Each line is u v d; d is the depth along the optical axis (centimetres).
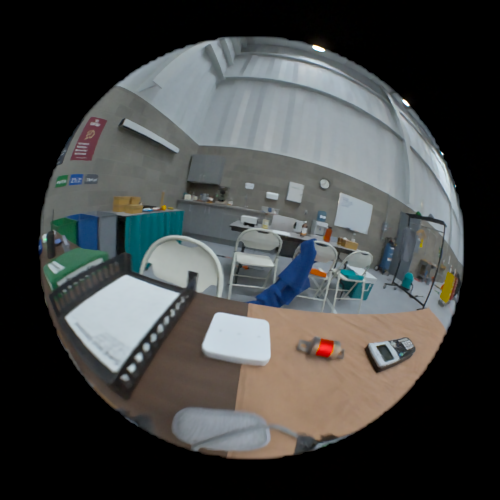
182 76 163.7
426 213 372.7
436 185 321.4
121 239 195.8
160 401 11.1
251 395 16.4
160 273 71.7
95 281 29.7
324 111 336.7
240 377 19.6
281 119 361.3
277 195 389.7
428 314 35.2
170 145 241.0
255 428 8.0
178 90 190.8
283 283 153.5
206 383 17.3
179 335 25.6
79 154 64.6
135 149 167.1
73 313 14.9
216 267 67.7
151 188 245.6
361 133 345.4
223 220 365.2
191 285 34.5
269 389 17.8
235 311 37.3
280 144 382.0
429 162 296.7
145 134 163.0
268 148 385.8
